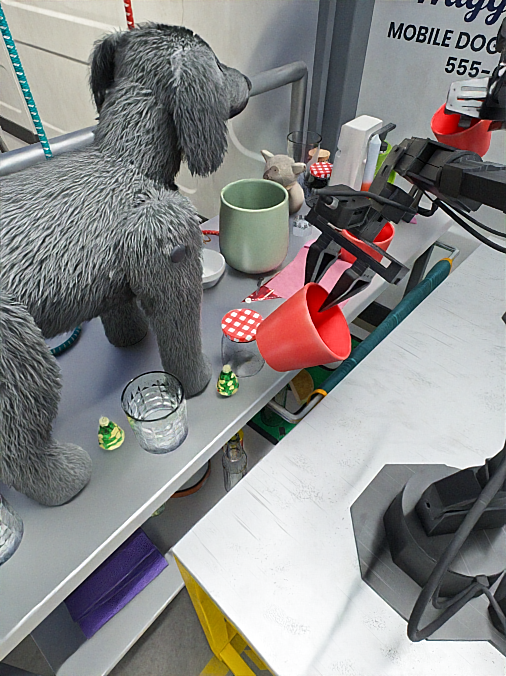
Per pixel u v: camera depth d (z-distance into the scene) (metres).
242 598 0.489
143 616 0.890
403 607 0.476
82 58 2.111
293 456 0.615
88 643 0.858
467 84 0.698
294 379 1.286
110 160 0.454
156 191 0.479
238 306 0.830
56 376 0.447
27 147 0.694
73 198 0.428
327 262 0.579
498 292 0.881
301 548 0.527
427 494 0.436
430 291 0.975
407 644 0.460
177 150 0.502
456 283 0.902
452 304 0.854
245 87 0.552
